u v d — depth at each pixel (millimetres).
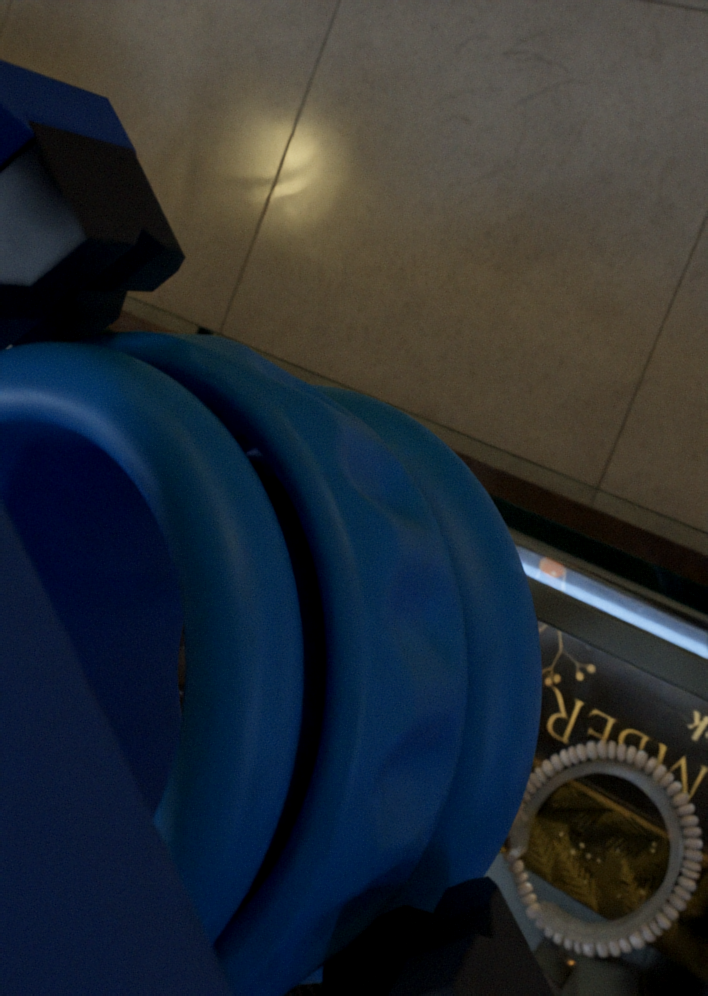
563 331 1314
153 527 114
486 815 96
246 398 82
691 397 1243
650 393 1263
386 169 1439
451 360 1370
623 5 1331
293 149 1502
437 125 1415
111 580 114
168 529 71
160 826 68
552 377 1313
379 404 109
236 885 69
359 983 85
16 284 82
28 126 78
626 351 1280
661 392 1258
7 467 92
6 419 81
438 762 88
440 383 1372
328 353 1444
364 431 90
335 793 74
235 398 82
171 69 1604
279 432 80
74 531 106
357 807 75
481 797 96
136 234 85
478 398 1349
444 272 1387
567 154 1338
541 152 1352
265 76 1535
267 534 71
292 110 1510
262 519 72
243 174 1532
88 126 86
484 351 1353
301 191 1489
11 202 81
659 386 1259
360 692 74
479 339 1357
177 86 1596
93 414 76
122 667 119
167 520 71
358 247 1443
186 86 1589
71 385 77
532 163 1355
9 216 81
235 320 1510
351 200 1456
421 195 1413
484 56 1399
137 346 88
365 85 1466
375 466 90
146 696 121
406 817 83
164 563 120
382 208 1435
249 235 1516
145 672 122
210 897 68
